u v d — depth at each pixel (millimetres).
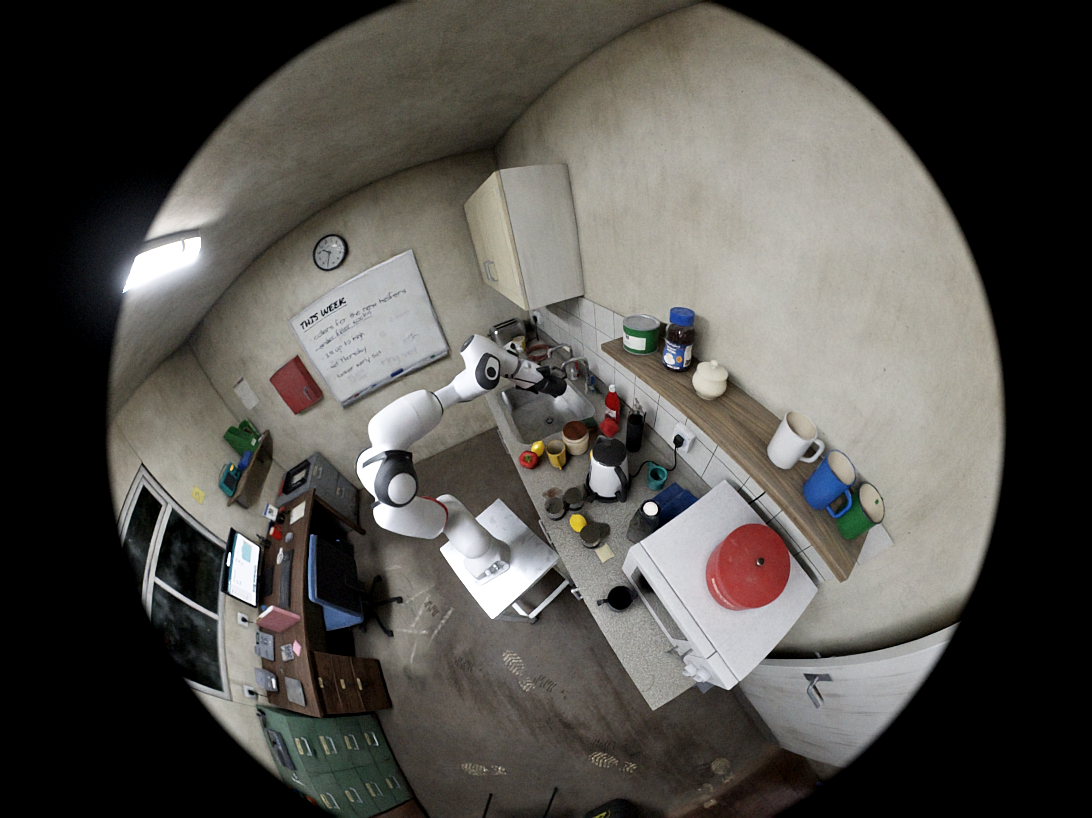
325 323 1272
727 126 188
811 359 342
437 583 1561
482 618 1367
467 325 1869
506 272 1054
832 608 317
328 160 365
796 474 367
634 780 391
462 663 1129
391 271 1330
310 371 1396
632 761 521
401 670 1041
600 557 794
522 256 883
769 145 155
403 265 1347
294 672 415
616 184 567
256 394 1157
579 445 1052
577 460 1104
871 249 116
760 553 398
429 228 1276
